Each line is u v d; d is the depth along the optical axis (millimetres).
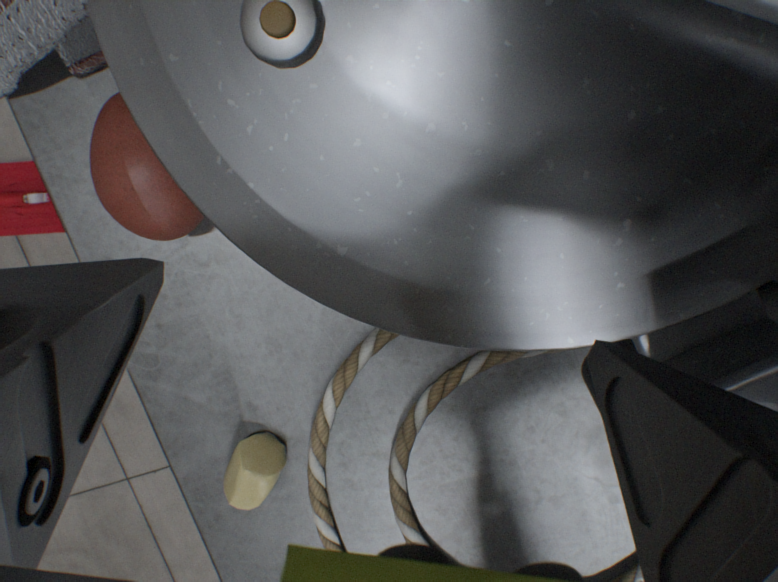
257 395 390
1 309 81
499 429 380
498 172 174
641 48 162
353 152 177
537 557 395
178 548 1406
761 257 179
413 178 177
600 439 376
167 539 1404
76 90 361
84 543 1426
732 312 205
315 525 405
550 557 395
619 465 115
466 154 173
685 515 94
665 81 164
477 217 178
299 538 408
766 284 231
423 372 377
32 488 76
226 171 186
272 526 408
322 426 378
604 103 166
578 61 164
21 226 1276
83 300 91
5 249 1296
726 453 88
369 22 167
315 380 385
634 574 380
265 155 182
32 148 371
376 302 192
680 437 99
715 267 180
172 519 1392
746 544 81
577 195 174
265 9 162
